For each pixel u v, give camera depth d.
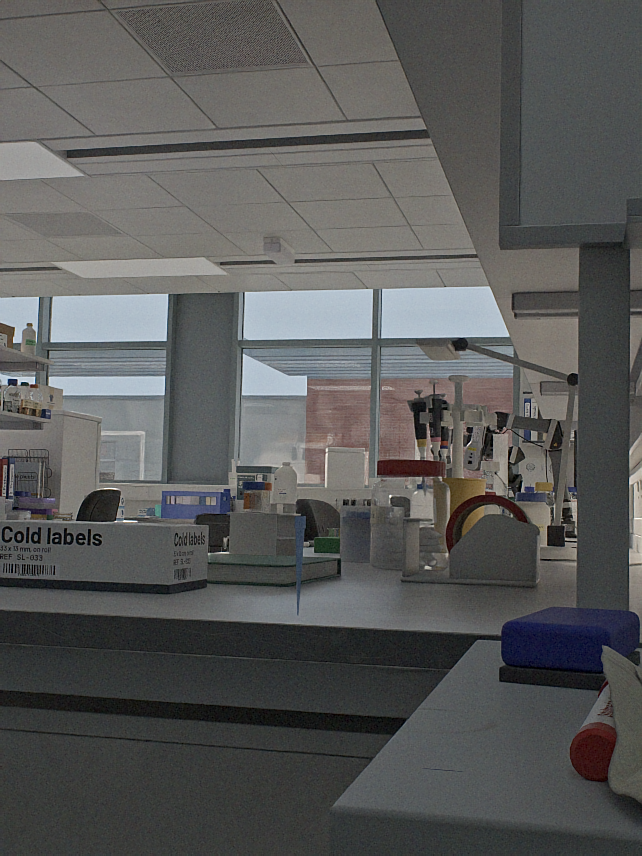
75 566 0.986
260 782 0.798
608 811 0.286
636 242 0.629
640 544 2.488
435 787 0.307
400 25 1.028
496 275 2.084
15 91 4.610
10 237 7.143
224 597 0.949
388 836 0.281
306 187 5.870
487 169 1.449
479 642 0.661
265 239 6.963
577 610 0.573
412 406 2.487
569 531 4.321
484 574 1.209
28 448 6.186
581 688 0.490
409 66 1.122
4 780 0.845
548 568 1.649
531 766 0.335
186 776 0.812
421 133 5.075
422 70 1.131
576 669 0.492
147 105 4.733
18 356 5.608
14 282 8.590
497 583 1.201
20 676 0.798
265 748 0.800
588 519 0.648
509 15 0.671
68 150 5.496
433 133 1.317
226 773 0.805
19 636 0.787
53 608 0.808
